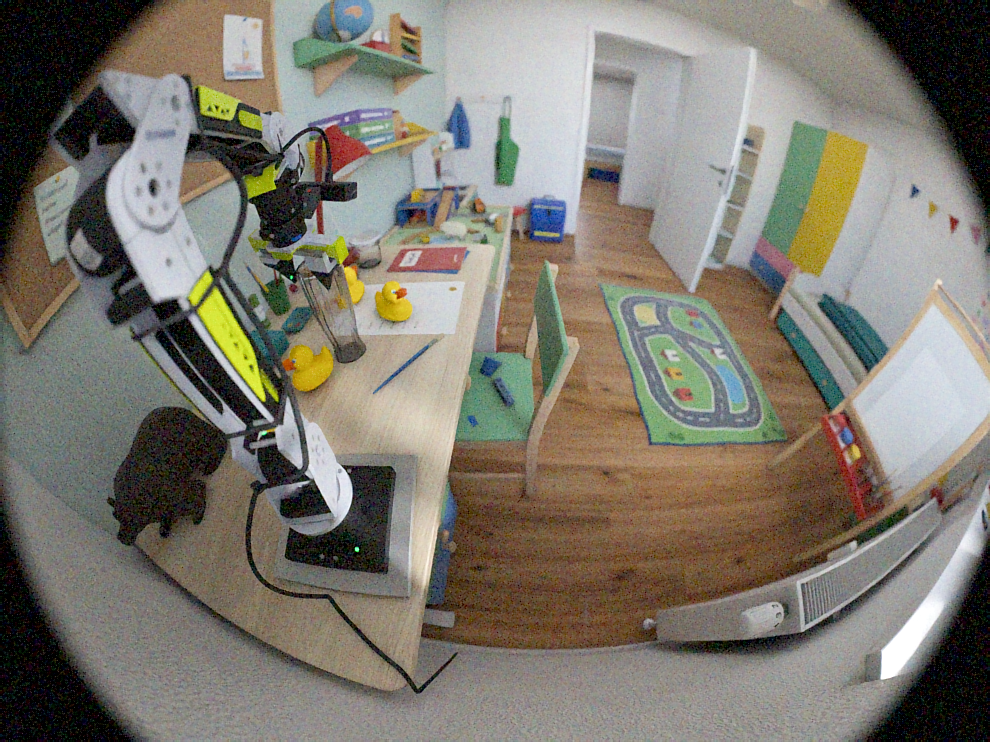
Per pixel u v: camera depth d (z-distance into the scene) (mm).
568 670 467
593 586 856
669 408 1353
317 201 348
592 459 1189
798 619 222
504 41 1455
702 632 443
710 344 1691
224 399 194
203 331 128
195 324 122
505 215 1624
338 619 266
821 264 1540
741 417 1303
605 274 2217
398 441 444
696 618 485
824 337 1361
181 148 76
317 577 290
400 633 265
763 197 2023
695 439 1231
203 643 141
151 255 77
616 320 1806
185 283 108
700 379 1484
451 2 1156
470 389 897
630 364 1549
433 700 245
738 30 799
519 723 196
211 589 247
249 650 196
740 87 937
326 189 341
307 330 626
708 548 899
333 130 531
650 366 1542
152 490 229
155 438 258
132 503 192
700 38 1073
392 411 481
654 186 3488
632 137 3015
